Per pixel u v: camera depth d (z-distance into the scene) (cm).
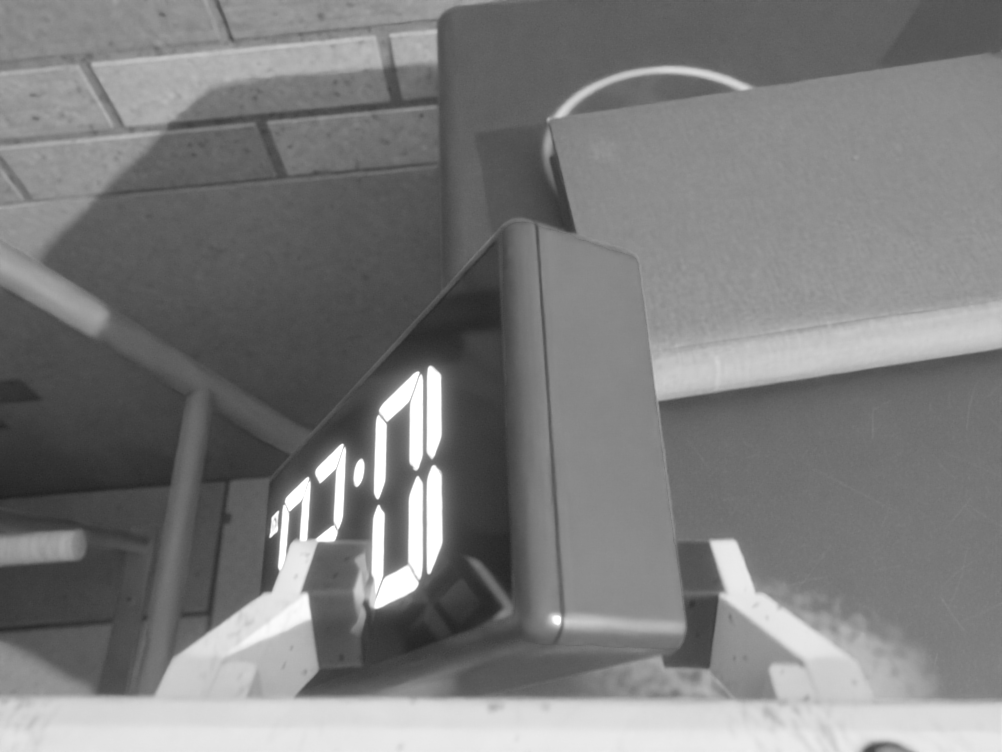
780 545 27.8
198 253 83.2
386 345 97.9
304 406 108.2
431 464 16.0
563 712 11.3
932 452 29.2
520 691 26.0
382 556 17.3
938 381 30.7
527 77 41.3
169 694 12.6
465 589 13.9
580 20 43.4
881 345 29.3
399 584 16.3
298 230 81.2
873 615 26.4
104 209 77.6
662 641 13.1
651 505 13.9
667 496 14.1
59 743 10.9
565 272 15.1
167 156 72.8
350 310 92.0
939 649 25.7
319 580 15.1
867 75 36.0
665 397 29.9
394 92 68.9
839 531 27.9
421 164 75.5
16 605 115.8
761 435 30.0
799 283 30.4
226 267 85.1
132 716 11.3
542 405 13.6
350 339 96.5
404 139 72.7
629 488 13.8
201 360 98.5
